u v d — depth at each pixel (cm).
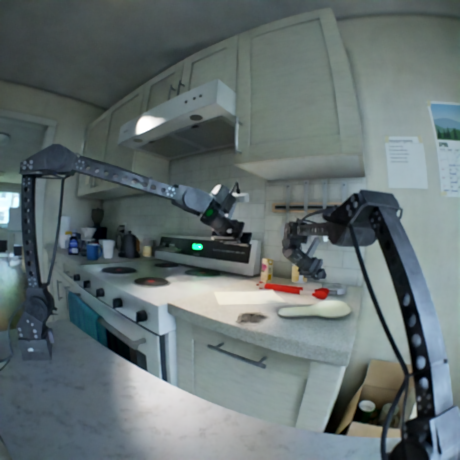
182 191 62.4
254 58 86.4
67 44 102.2
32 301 42.3
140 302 68.9
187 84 109.5
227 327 52.9
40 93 147.8
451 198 65.4
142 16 94.3
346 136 65.4
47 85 144.5
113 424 29.6
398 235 25.8
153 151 138.8
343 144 66.2
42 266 169.7
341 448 24.9
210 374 61.2
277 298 74.2
